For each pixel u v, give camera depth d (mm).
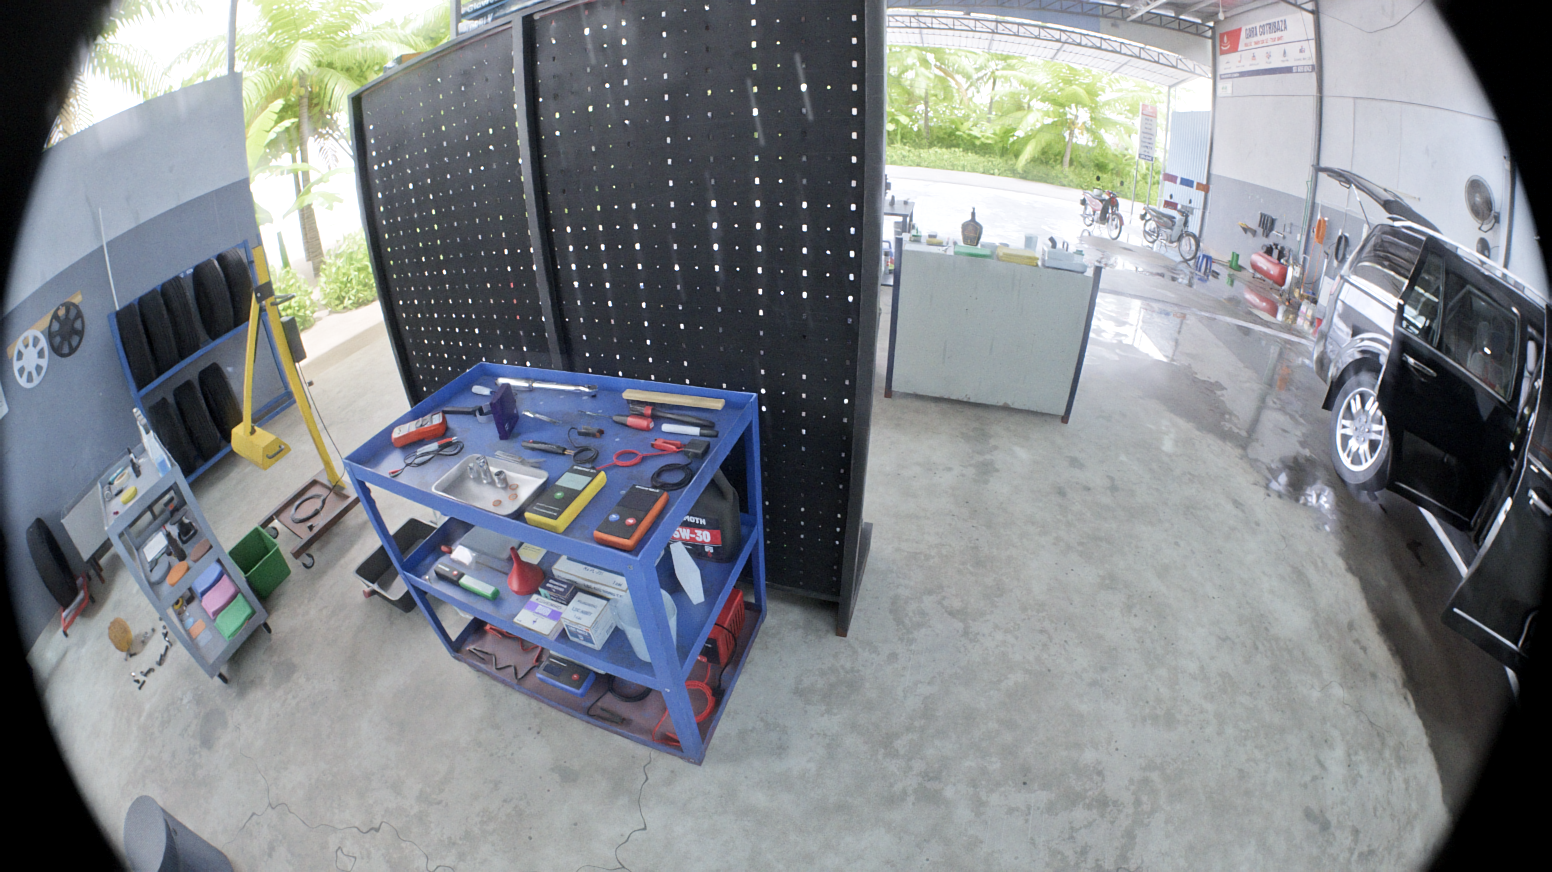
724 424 1214
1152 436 2672
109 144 944
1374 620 1238
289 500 2016
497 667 1410
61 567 901
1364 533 1710
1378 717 859
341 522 2094
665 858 1040
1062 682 1442
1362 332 1931
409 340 1648
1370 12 2123
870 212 1000
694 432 1166
